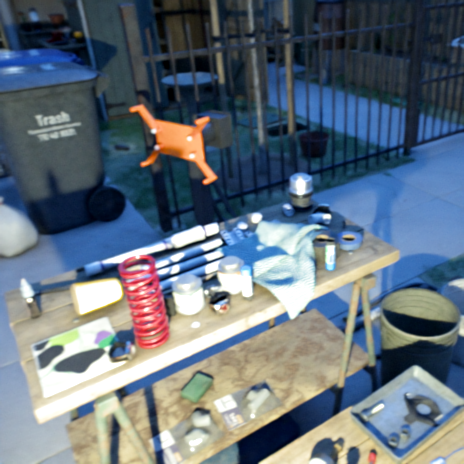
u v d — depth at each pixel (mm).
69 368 1061
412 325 2009
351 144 4506
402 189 3652
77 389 1010
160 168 2987
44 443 1779
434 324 1959
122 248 3008
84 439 1469
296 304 1273
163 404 1576
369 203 3458
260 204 3536
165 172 4138
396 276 2644
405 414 1283
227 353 1774
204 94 6431
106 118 5516
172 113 5858
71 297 1297
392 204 3431
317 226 1481
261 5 5343
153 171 2968
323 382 1635
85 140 3059
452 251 2852
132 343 1129
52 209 3119
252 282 1331
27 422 1865
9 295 1315
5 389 2017
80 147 3059
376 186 3717
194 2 6215
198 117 2436
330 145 4638
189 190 3749
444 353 1745
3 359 2174
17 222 2896
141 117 2828
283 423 1777
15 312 1248
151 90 5684
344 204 3457
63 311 1245
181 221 3338
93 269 1361
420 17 3746
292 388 1617
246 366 1713
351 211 3355
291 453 1195
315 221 1597
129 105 5607
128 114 5656
